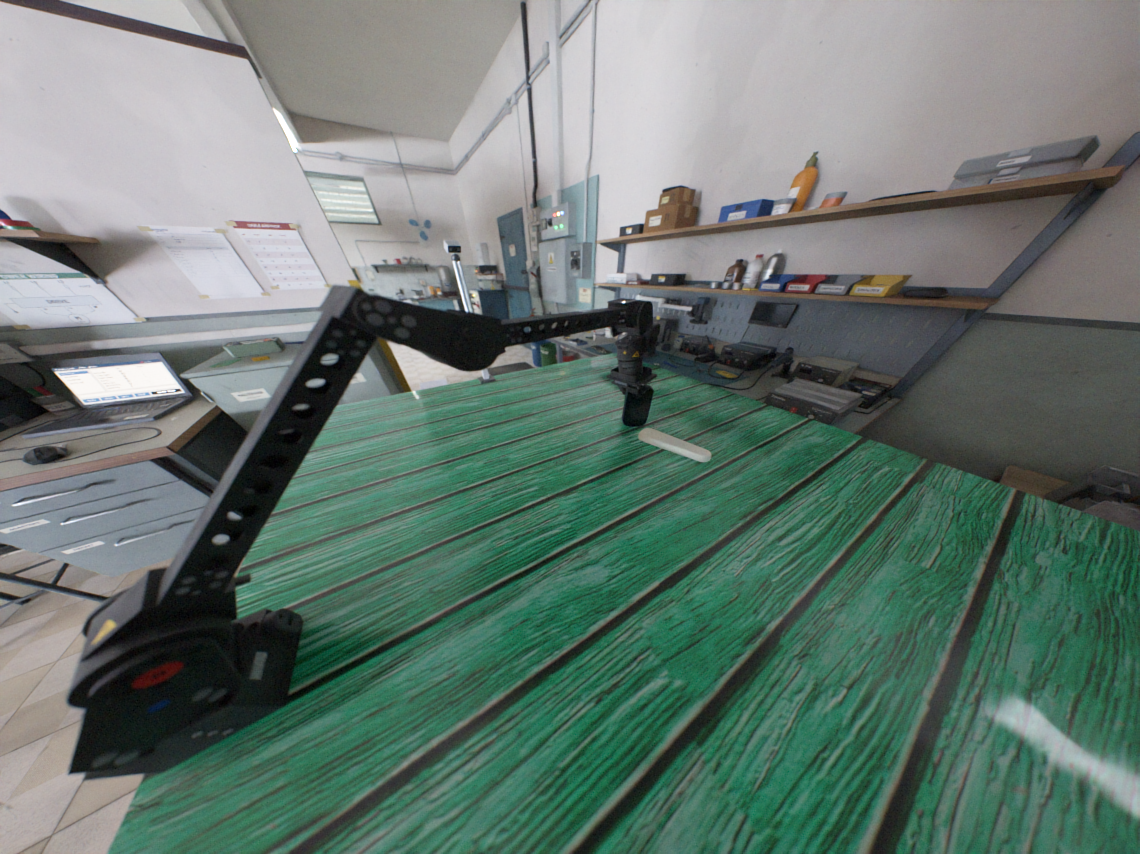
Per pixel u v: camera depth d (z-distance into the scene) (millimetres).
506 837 208
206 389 1031
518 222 3294
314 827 213
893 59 886
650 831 210
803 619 333
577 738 252
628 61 1568
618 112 1730
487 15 2103
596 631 326
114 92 853
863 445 650
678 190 1405
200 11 1726
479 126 3226
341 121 3545
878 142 968
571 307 2951
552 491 531
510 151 2883
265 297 1266
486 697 277
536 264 3239
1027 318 858
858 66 945
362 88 2915
